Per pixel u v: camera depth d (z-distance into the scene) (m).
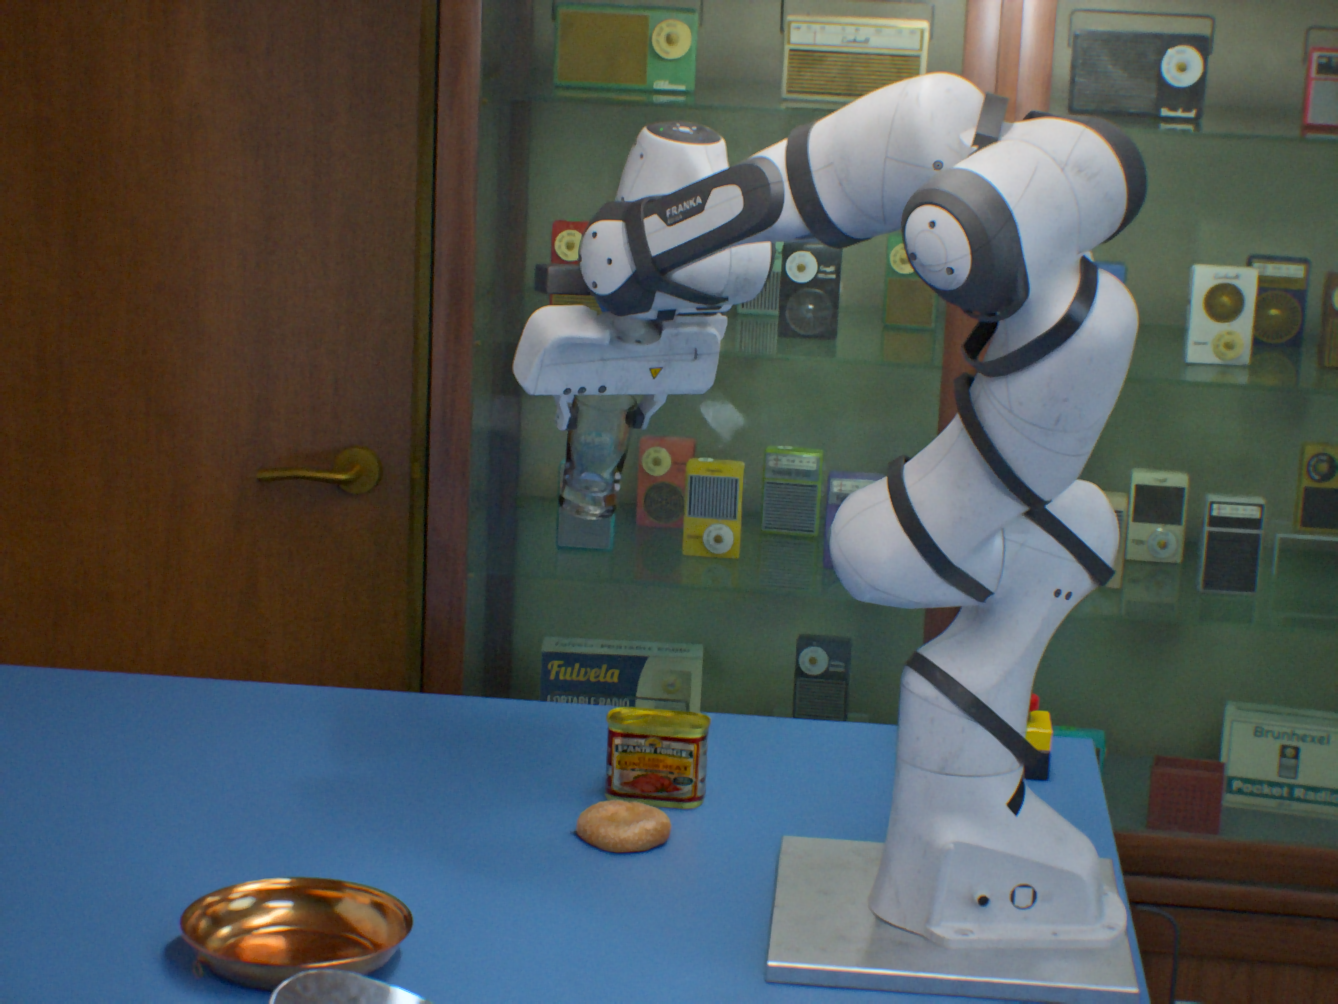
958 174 2.078
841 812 2.694
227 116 3.336
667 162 2.448
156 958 2.272
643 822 2.566
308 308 3.378
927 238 2.077
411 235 3.343
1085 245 2.130
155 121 3.348
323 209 3.348
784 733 2.929
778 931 2.340
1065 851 2.348
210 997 2.201
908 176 2.164
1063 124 2.152
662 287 2.361
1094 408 2.150
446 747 2.835
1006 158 2.094
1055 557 2.301
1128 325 2.118
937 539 2.248
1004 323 2.142
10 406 3.452
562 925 2.380
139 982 2.223
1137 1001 2.254
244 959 2.276
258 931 2.334
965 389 2.210
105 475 3.458
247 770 2.738
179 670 3.505
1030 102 2.892
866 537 2.263
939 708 2.319
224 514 3.451
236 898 2.338
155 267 3.389
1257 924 3.067
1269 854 3.047
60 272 3.405
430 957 2.299
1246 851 3.049
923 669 2.335
